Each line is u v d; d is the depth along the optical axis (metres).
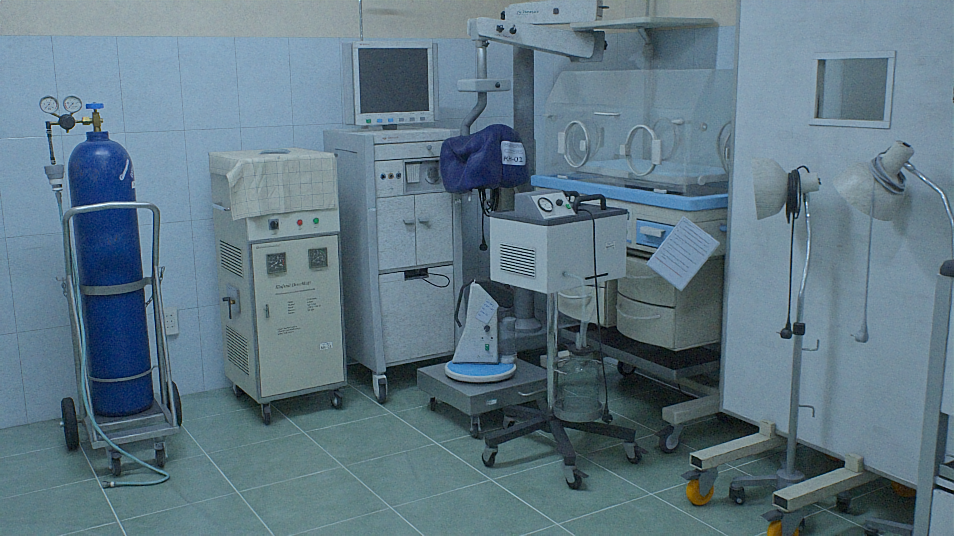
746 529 2.944
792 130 3.009
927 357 2.695
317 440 3.711
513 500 3.167
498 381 3.803
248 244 3.698
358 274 4.142
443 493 3.228
